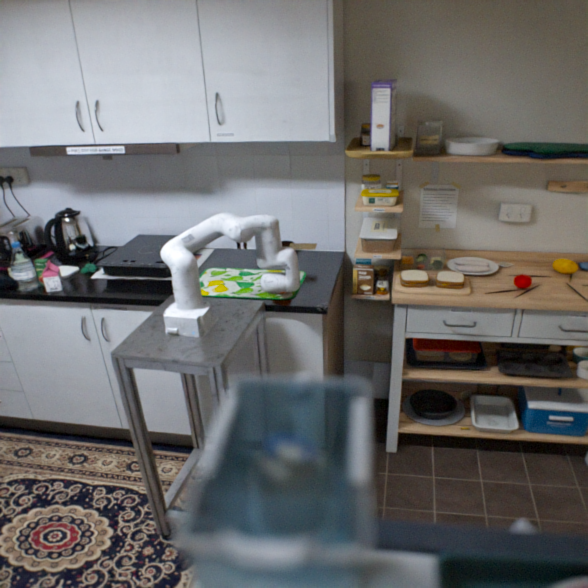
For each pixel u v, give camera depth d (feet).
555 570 1.665
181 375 7.125
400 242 7.578
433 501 7.264
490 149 6.737
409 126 7.203
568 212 7.395
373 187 7.216
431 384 8.973
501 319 6.822
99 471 7.952
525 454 8.013
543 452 8.032
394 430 7.967
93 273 7.743
